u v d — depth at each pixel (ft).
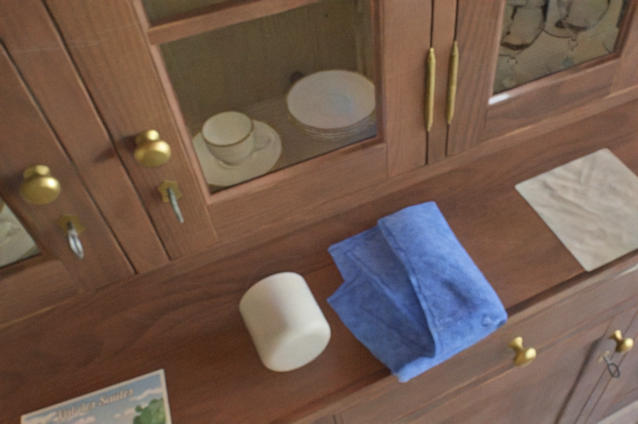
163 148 1.975
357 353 2.332
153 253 2.409
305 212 2.669
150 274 2.482
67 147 1.921
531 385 3.373
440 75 2.481
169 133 2.063
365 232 2.678
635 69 3.111
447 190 2.875
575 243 2.669
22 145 1.847
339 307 2.416
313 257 2.624
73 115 1.858
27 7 1.594
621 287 2.945
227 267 2.590
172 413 2.181
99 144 1.967
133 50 1.807
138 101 1.928
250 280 2.548
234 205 2.438
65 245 2.180
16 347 2.349
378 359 2.316
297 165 2.478
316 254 2.634
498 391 3.216
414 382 2.540
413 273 2.434
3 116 1.759
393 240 2.573
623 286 2.949
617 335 3.418
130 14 1.730
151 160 1.974
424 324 2.309
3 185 1.910
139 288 2.507
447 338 2.229
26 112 1.783
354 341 2.365
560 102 3.001
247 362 2.308
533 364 3.122
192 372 2.282
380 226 2.665
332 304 2.427
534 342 2.899
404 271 2.464
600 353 3.571
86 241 2.212
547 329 2.860
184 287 2.525
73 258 2.237
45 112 1.811
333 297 2.438
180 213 2.219
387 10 2.138
